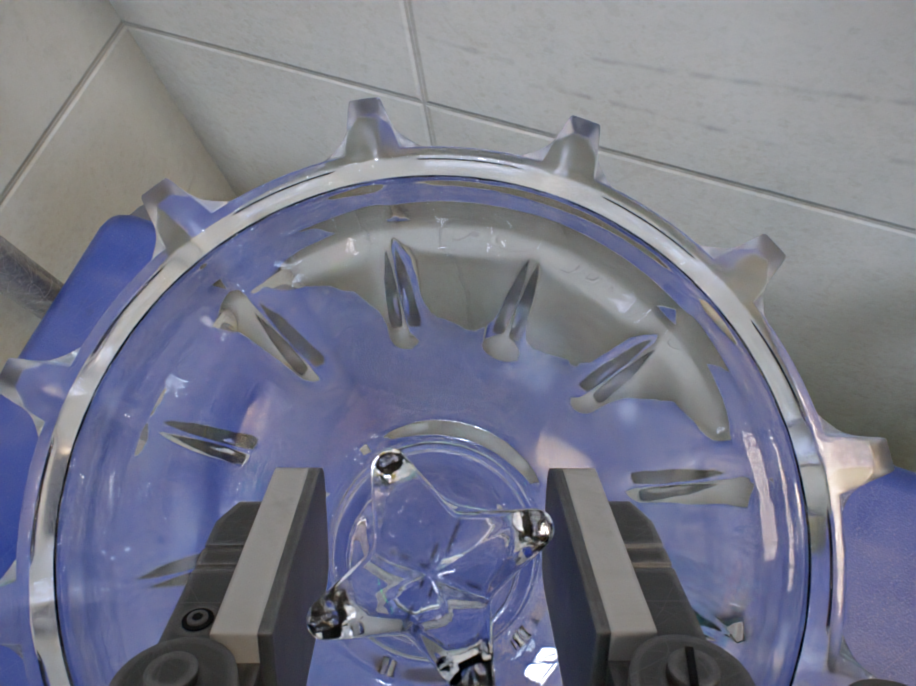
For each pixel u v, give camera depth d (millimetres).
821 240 505
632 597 85
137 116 636
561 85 464
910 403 665
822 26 358
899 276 508
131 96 622
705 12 376
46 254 589
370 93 548
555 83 464
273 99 607
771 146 443
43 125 547
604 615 82
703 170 486
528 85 475
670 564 97
